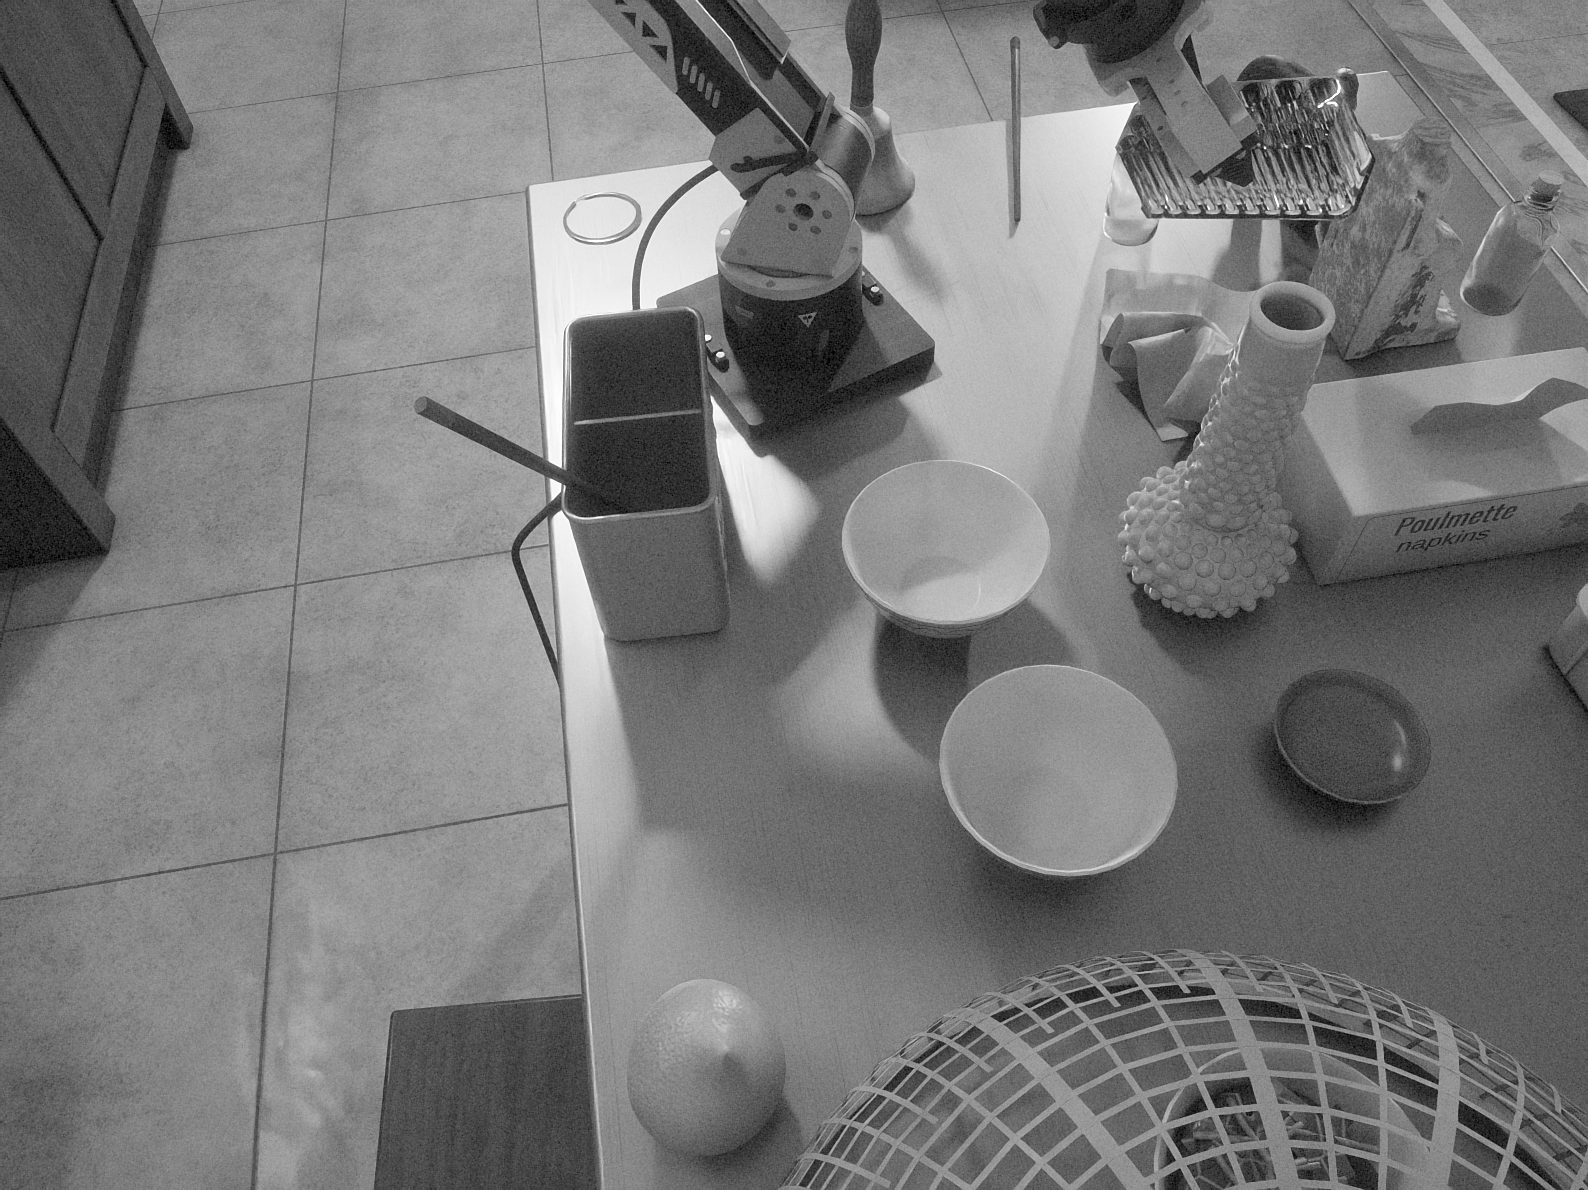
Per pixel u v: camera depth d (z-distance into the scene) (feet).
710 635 2.346
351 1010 4.424
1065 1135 1.811
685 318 2.330
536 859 4.737
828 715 2.236
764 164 2.297
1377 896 2.001
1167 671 2.262
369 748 5.045
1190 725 2.196
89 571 5.636
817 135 2.294
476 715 5.116
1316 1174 1.586
